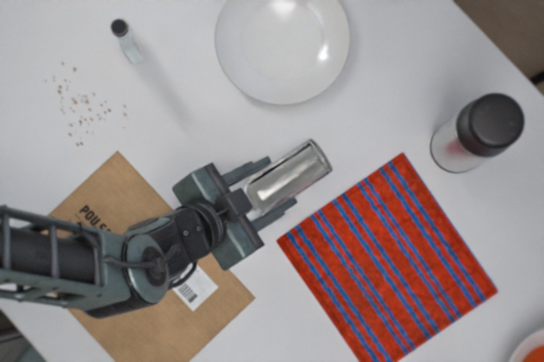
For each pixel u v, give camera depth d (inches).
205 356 53.92
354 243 54.30
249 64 55.14
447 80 55.28
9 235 35.13
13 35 55.66
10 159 55.00
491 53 55.41
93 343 54.02
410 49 55.46
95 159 54.97
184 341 53.84
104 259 38.46
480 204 54.61
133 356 53.78
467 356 53.83
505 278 54.22
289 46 55.31
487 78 55.28
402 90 55.24
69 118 55.20
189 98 55.27
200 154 54.96
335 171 54.83
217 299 54.04
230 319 53.93
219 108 55.20
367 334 53.82
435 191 54.69
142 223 43.82
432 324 53.85
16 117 55.22
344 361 53.85
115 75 55.41
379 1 55.73
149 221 43.70
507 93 55.19
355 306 53.97
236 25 55.22
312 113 55.15
